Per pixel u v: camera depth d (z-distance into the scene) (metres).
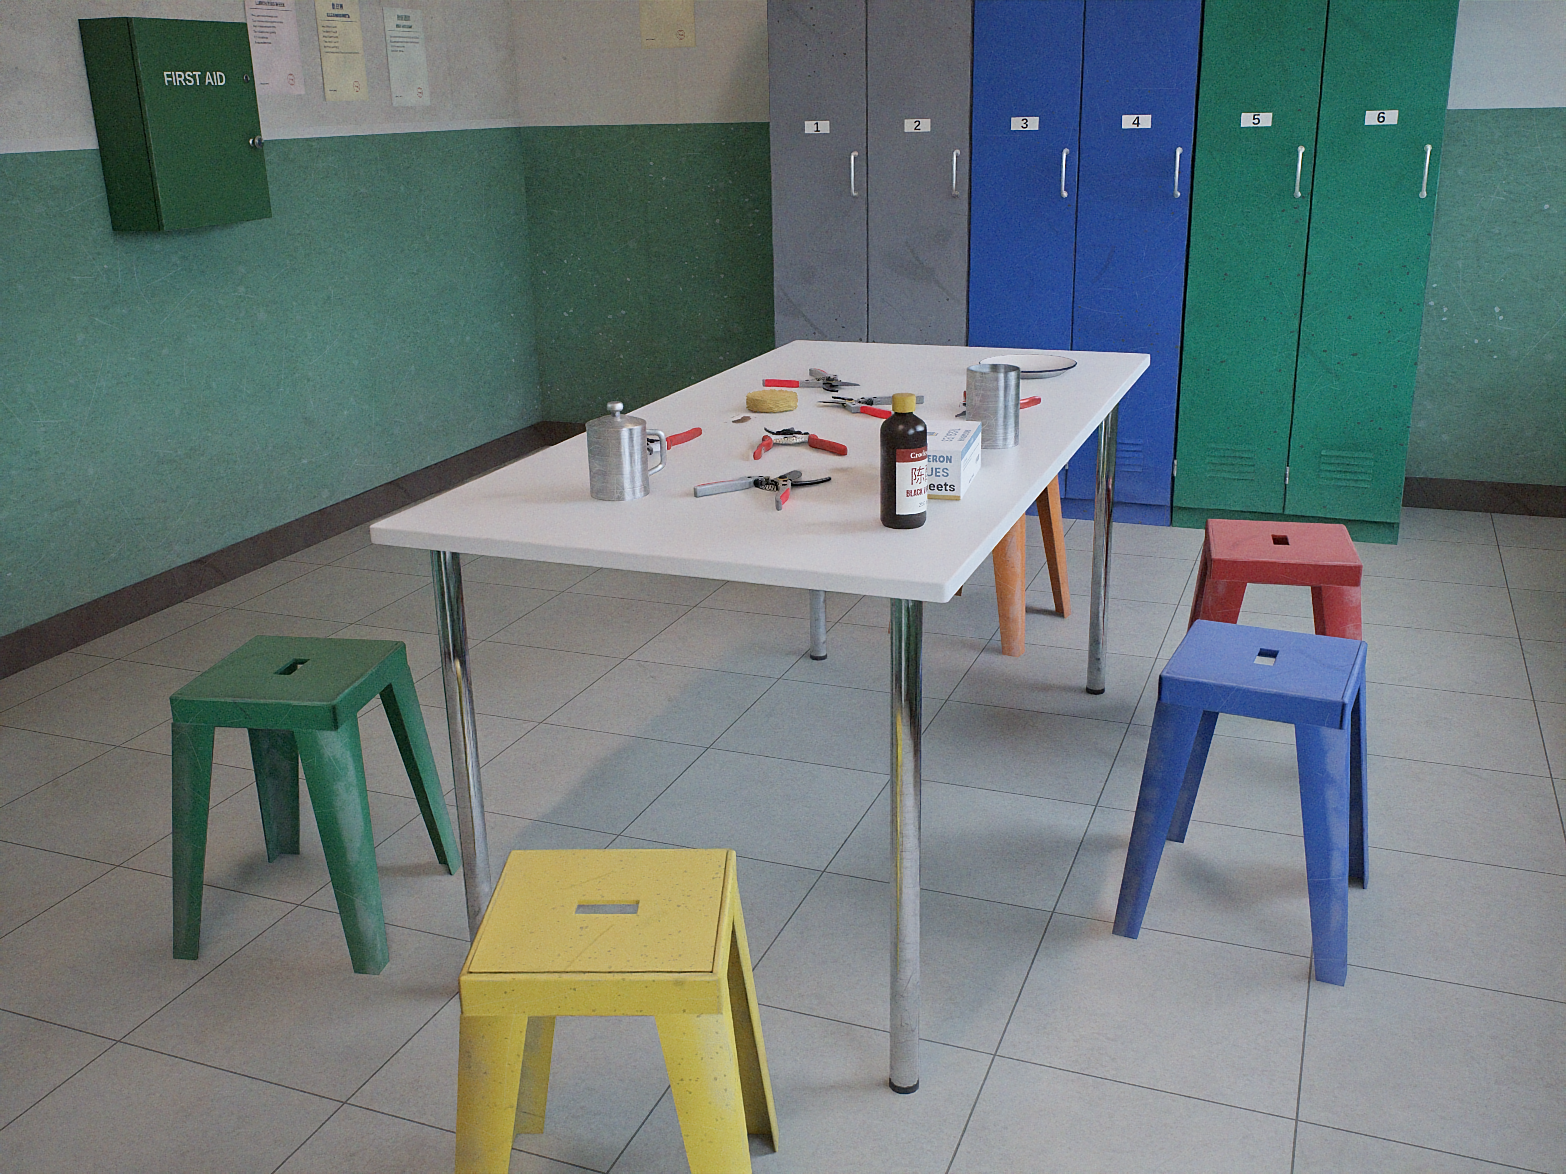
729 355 5.347
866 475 2.148
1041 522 3.697
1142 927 2.346
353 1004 2.197
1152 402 4.364
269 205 3.960
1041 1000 2.165
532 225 5.486
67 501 3.640
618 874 1.674
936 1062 2.032
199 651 3.648
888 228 4.502
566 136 5.325
